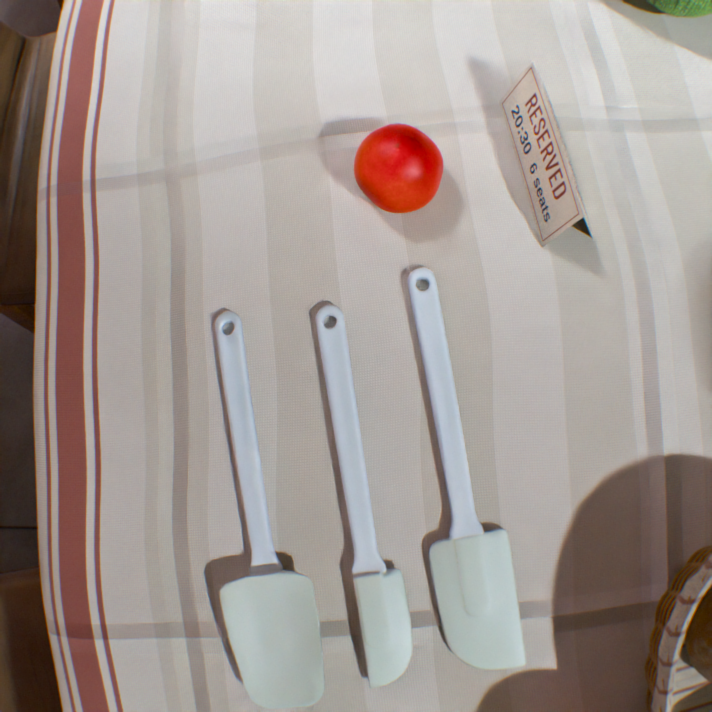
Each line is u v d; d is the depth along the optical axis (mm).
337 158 442
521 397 405
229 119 457
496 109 435
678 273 404
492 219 424
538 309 412
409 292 417
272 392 423
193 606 408
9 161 824
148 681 401
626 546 383
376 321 422
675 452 388
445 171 432
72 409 434
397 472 407
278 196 443
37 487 431
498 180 427
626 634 374
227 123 456
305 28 462
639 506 386
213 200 448
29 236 800
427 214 429
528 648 380
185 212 449
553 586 385
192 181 452
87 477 427
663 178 414
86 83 476
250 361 428
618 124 424
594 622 378
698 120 418
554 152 383
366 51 453
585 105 428
